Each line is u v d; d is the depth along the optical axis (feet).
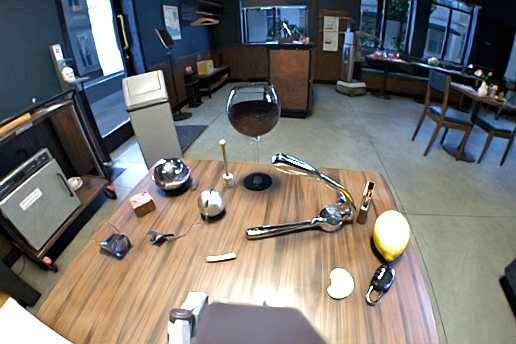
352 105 10.501
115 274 0.940
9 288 2.120
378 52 10.576
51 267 3.100
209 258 1.017
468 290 2.623
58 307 0.738
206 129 8.422
